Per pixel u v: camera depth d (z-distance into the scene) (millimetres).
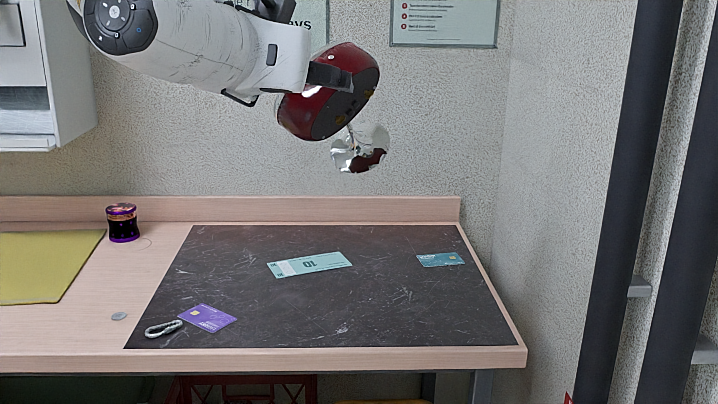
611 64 834
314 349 902
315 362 901
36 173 1344
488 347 914
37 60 1069
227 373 959
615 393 821
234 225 1359
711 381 612
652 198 728
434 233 1335
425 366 912
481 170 1387
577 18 949
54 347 892
